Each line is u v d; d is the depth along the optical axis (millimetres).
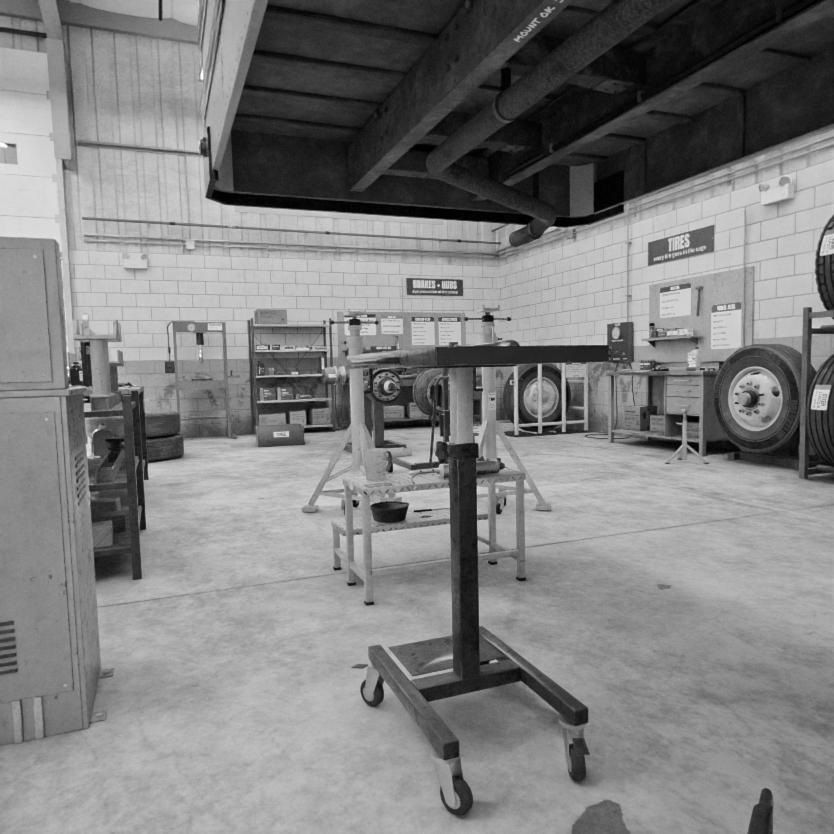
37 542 1776
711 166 3417
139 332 10042
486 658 1838
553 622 2546
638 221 8632
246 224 10533
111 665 2261
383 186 3881
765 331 6916
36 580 1781
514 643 2361
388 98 3109
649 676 2088
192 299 10292
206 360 10429
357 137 3598
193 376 10374
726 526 3967
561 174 4319
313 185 3730
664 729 1783
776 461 6249
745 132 3212
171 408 10284
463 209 4110
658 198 8210
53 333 1760
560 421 9906
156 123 9953
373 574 2780
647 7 1768
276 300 10767
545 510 4528
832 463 5382
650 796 1509
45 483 1774
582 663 2190
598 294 9490
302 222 10857
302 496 5251
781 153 6586
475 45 2272
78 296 9707
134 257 9947
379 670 1850
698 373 6886
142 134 9873
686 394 7121
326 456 7690
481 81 2394
